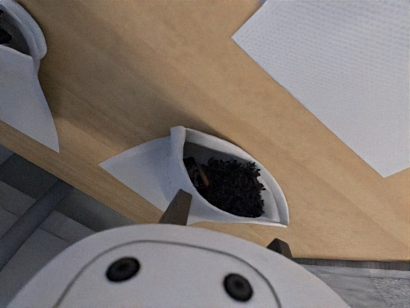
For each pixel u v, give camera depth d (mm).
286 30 63
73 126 130
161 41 79
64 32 88
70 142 143
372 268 132
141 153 125
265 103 84
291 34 63
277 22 63
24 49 94
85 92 108
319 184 104
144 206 175
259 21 65
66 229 245
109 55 89
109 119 116
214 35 72
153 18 74
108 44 86
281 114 85
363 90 65
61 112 124
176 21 73
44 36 92
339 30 57
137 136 119
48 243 228
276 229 142
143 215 188
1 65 88
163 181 96
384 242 119
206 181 94
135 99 101
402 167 84
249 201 103
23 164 254
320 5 56
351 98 69
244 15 66
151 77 91
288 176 106
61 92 113
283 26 63
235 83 82
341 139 83
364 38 55
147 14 74
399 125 70
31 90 107
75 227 250
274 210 114
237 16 67
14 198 232
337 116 76
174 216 62
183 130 86
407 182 89
